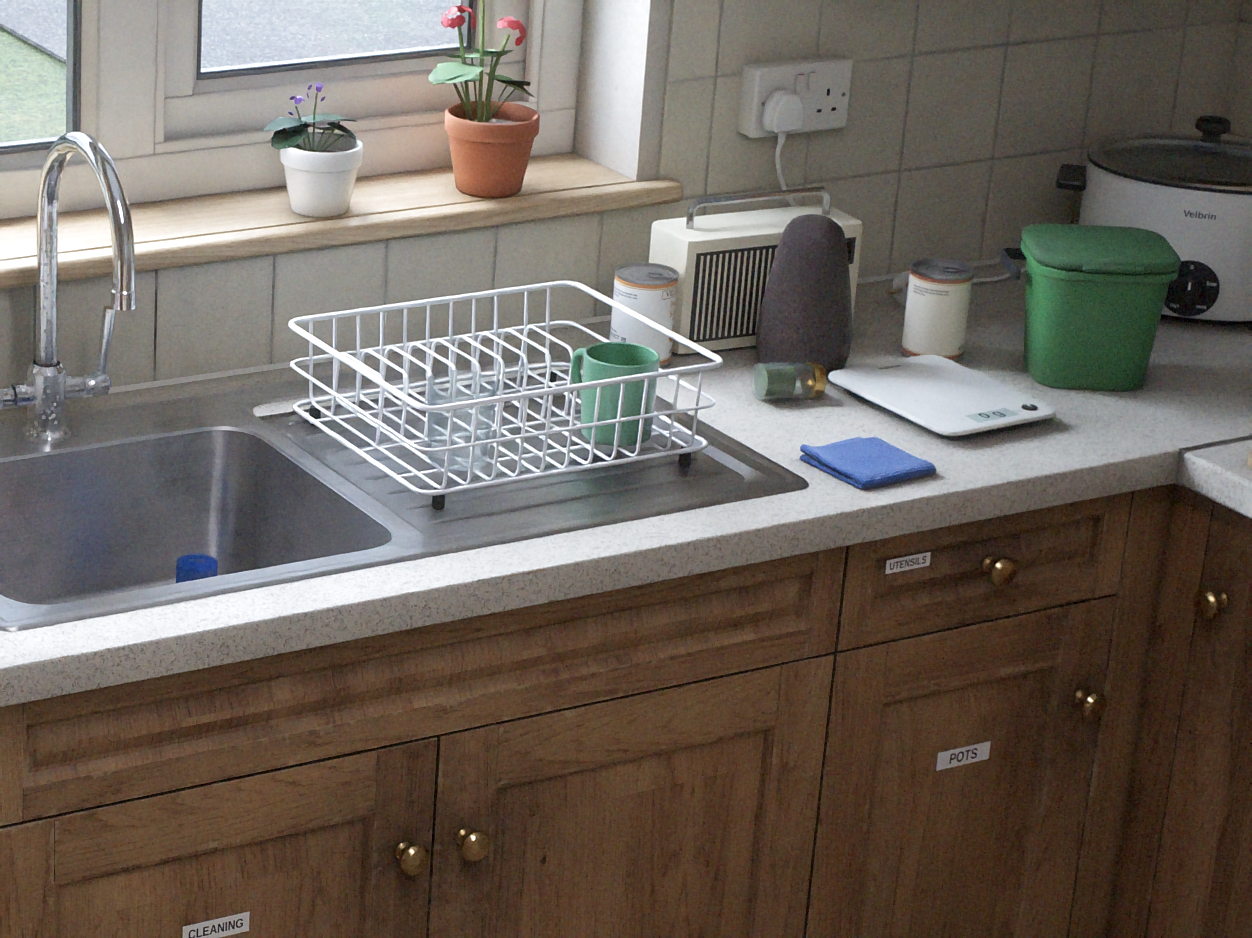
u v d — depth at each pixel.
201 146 3.668
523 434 3.265
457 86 3.723
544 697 3.233
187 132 3.675
